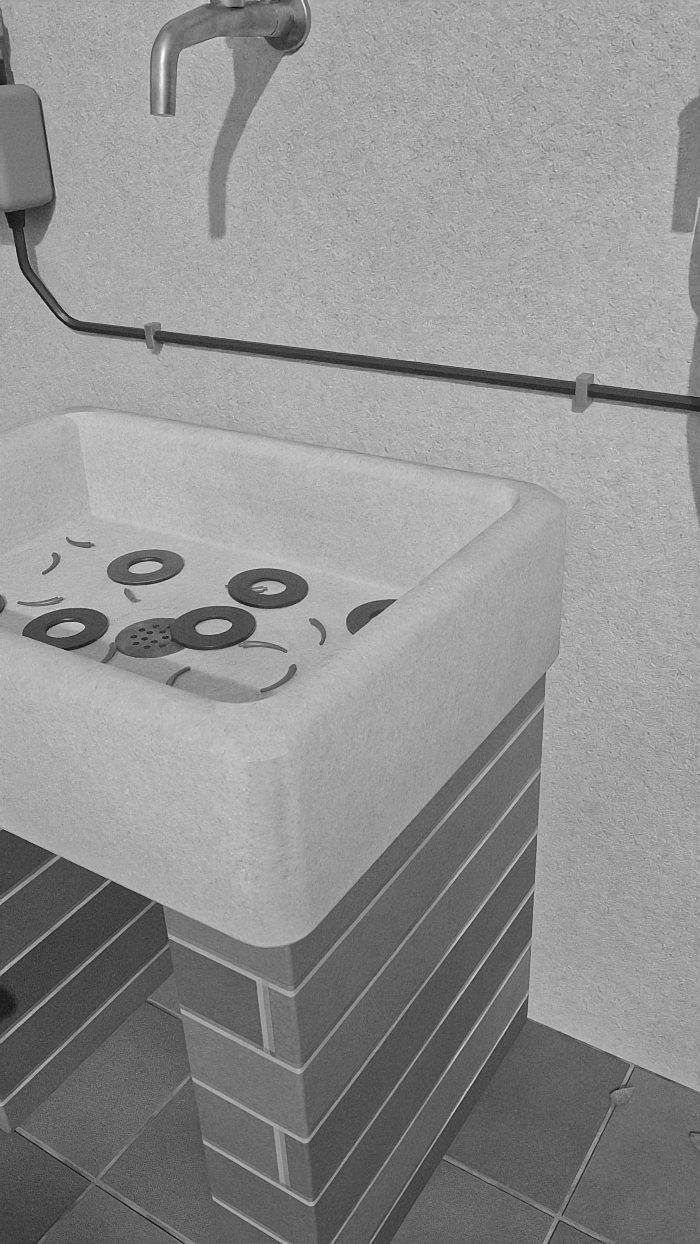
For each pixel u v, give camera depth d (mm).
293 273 958
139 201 1018
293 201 927
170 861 643
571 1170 1039
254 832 591
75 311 1125
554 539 837
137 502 1093
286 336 991
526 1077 1135
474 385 907
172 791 611
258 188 940
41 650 660
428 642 687
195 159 963
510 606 791
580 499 898
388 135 854
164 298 1051
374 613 910
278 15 830
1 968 1032
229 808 589
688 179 747
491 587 753
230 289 1003
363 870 682
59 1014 1121
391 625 668
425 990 908
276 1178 823
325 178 901
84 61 984
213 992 757
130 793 635
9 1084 1079
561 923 1115
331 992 753
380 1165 913
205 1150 869
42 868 1049
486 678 783
